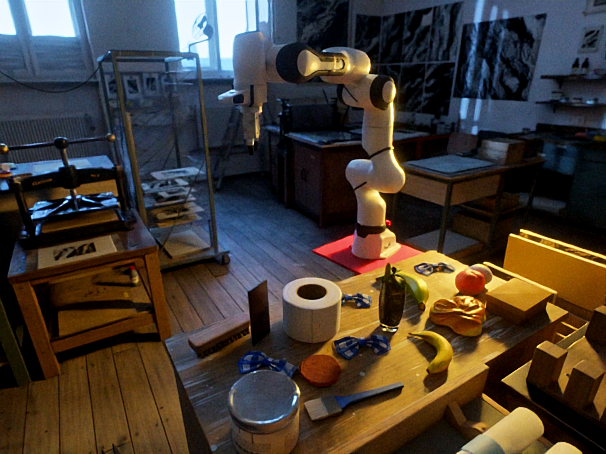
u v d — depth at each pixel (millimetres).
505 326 998
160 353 2220
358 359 889
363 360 885
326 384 804
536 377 796
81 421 1777
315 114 4455
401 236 3815
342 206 4043
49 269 1842
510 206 3173
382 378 831
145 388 1967
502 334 968
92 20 4323
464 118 5427
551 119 4455
